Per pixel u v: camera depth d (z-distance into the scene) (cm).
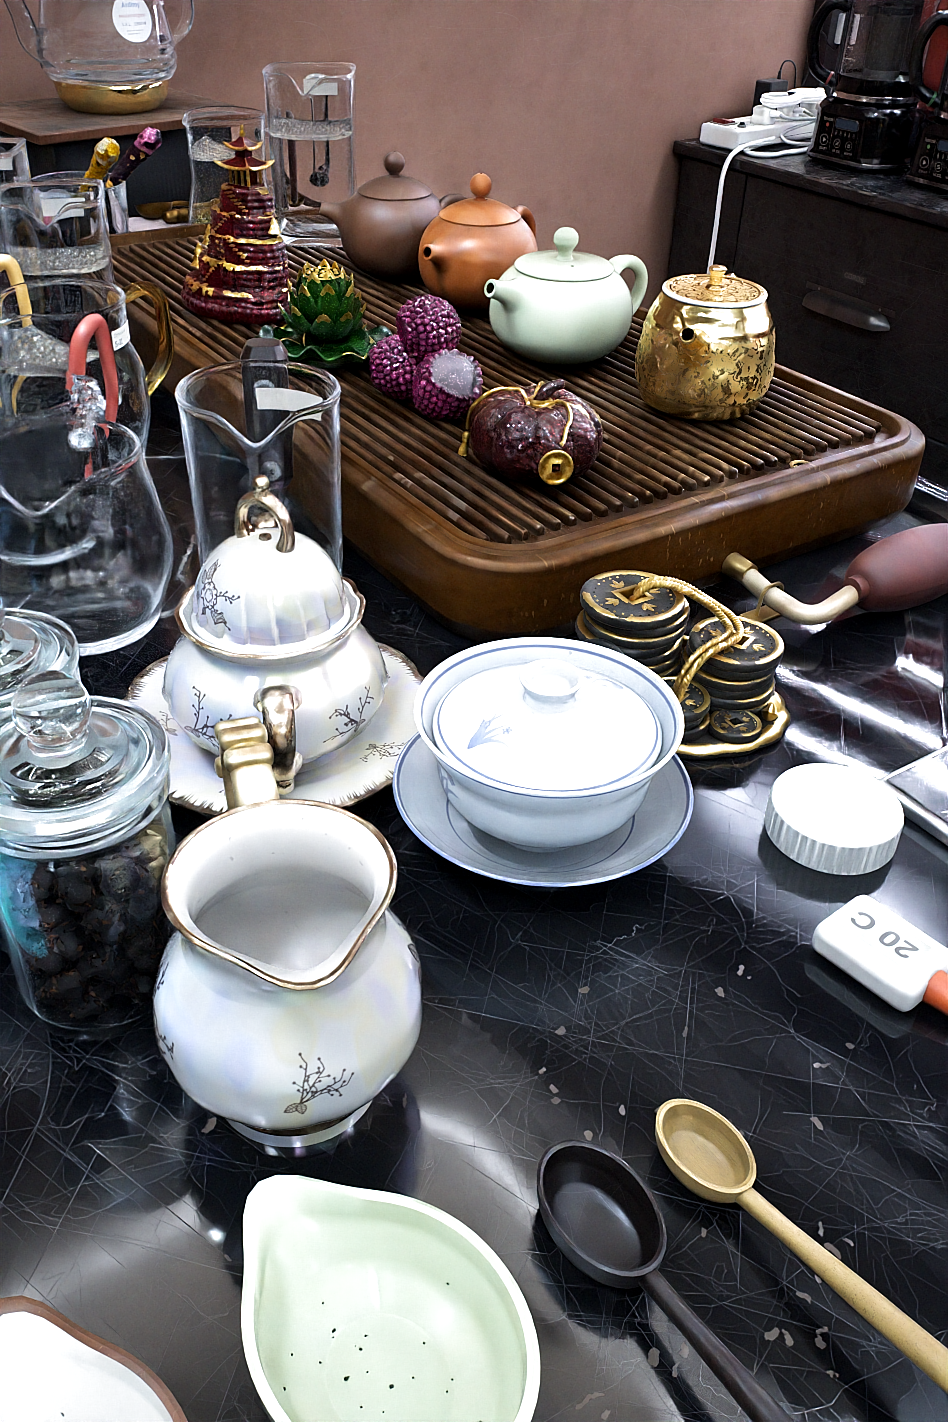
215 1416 33.3
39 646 46.9
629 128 209.8
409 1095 42.0
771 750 58.8
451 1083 42.5
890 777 55.7
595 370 85.8
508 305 82.5
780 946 48.2
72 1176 39.1
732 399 76.4
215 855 38.7
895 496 76.7
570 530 66.6
